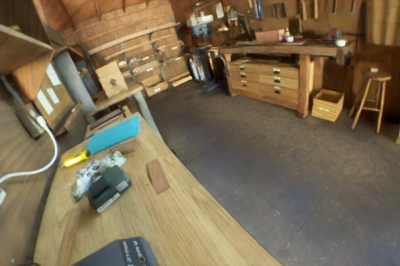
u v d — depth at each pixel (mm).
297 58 1907
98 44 3360
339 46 1160
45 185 429
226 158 1667
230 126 2136
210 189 1397
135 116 794
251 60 2386
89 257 194
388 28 925
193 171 1635
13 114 398
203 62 3928
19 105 434
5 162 293
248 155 1616
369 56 1258
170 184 362
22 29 397
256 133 1871
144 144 540
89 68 3445
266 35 1937
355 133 1384
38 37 446
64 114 910
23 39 264
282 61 1980
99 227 297
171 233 261
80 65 2139
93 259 191
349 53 1123
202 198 310
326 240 779
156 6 3722
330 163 1224
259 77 2170
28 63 457
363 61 1341
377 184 900
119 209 331
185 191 335
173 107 3231
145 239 249
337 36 1314
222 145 1858
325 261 687
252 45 2044
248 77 2351
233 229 242
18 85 459
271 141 1688
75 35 2983
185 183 353
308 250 776
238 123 2145
